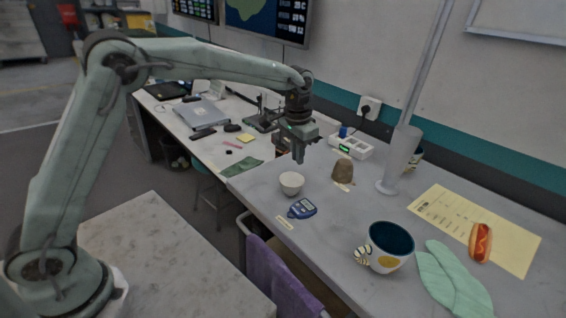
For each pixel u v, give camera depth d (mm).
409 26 932
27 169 2220
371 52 1068
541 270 642
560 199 777
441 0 835
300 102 571
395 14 953
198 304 588
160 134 2312
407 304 549
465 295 556
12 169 2207
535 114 758
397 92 1041
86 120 344
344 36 1136
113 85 342
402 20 942
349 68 1169
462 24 817
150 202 844
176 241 725
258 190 823
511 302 568
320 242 669
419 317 528
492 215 796
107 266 544
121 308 533
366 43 1072
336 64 1214
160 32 2693
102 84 334
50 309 442
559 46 681
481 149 888
